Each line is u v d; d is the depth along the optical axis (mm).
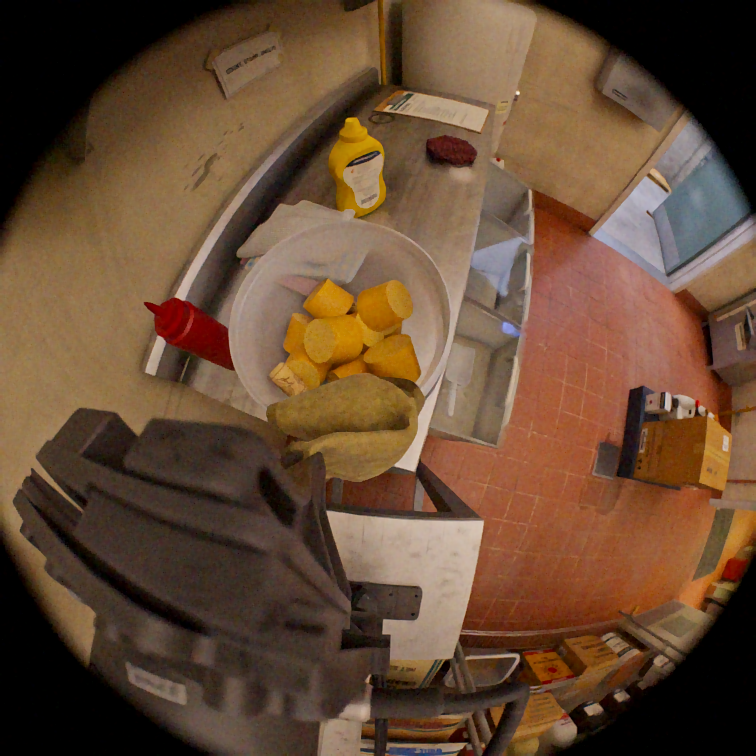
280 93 320
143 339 321
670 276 1351
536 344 1315
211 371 403
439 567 357
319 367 270
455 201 447
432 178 461
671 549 999
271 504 59
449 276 417
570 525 1135
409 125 507
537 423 1244
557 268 1395
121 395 297
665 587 921
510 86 522
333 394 195
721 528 905
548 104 704
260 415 388
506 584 1097
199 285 379
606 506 1136
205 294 402
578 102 590
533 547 1128
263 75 248
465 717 346
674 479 715
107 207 169
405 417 174
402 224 438
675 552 985
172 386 418
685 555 953
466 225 436
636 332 1310
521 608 1057
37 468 134
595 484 1167
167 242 301
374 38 396
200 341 279
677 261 1208
